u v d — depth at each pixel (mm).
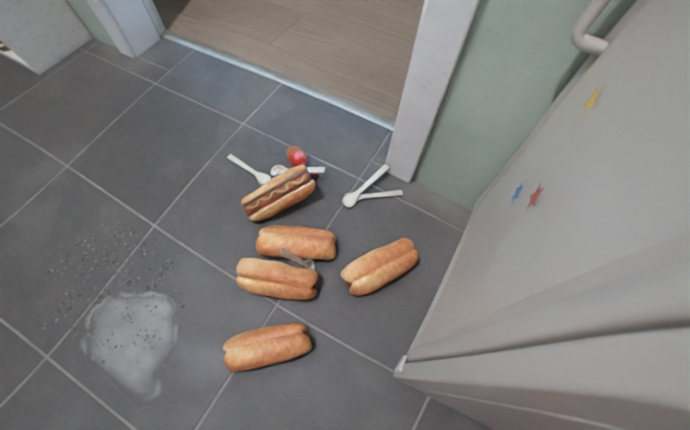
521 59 388
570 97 337
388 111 811
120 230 657
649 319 109
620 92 220
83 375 535
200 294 608
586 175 214
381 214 690
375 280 587
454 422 525
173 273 623
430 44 425
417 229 678
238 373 551
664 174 137
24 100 809
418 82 489
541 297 201
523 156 435
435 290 625
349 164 740
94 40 921
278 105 810
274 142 760
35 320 571
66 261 622
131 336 568
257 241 613
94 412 511
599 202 181
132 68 868
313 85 840
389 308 608
